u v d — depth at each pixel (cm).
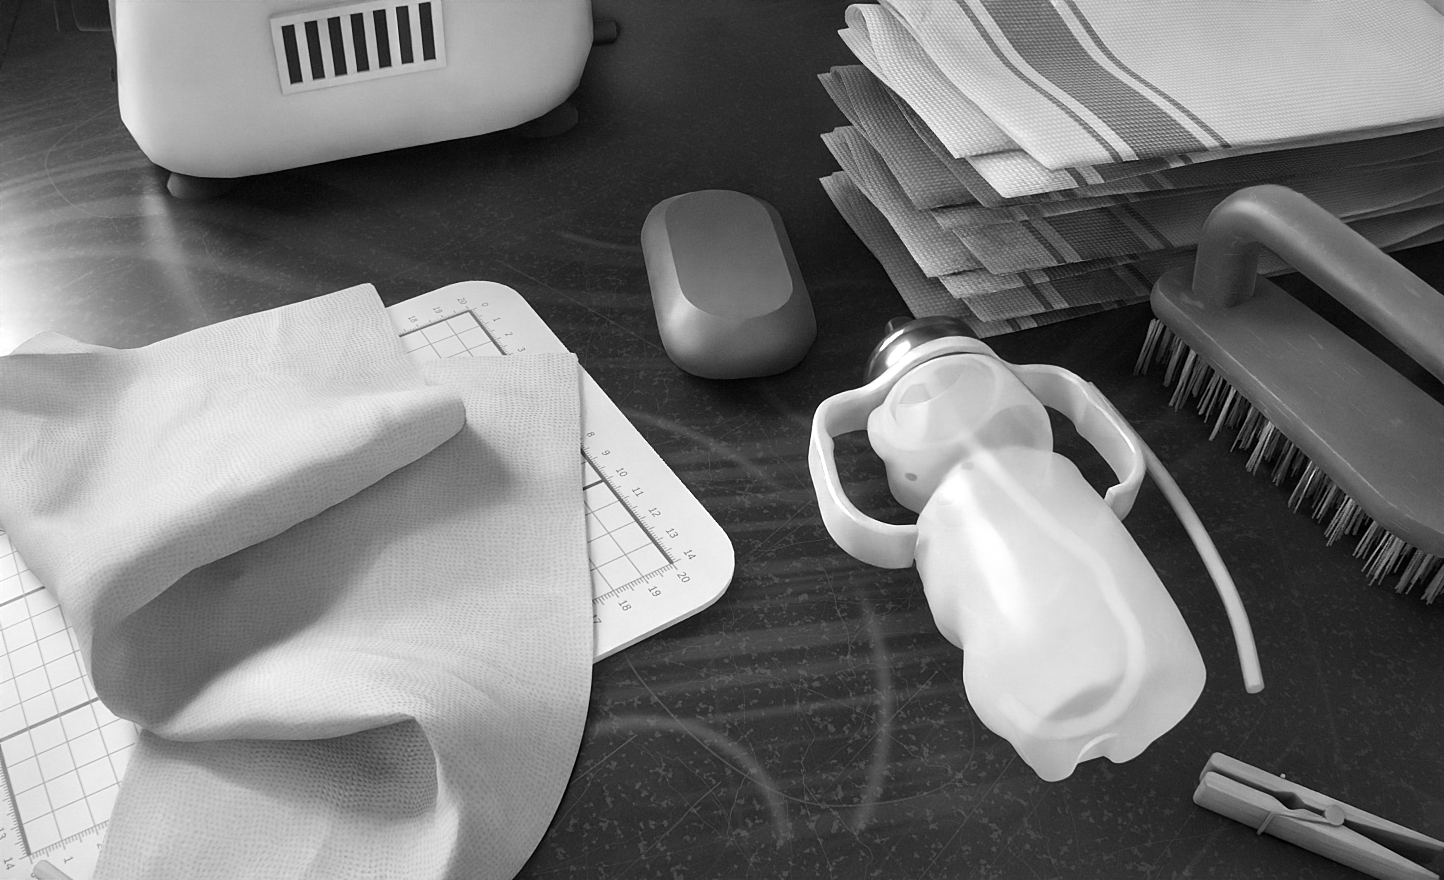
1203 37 47.8
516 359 43.6
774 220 46.7
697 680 34.7
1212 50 47.3
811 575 37.7
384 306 45.6
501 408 41.7
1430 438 37.8
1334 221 38.1
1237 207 39.7
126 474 37.5
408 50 48.9
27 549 33.7
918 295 47.2
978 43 44.7
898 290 47.4
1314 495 40.5
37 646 33.8
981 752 33.3
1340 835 30.0
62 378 40.4
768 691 34.6
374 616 34.3
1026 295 46.8
